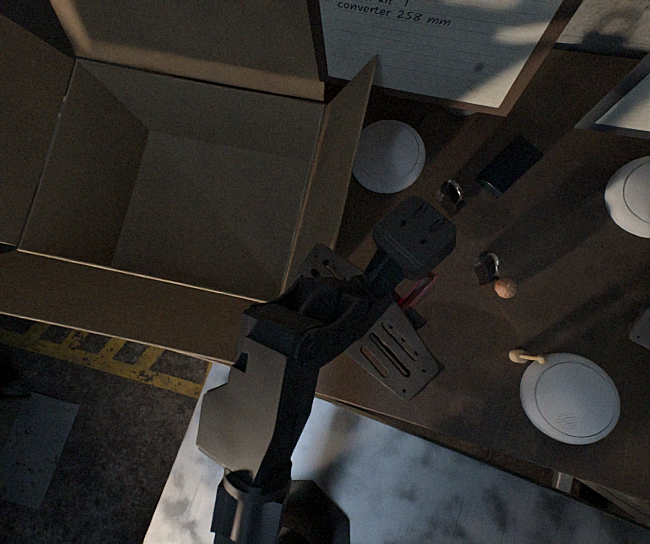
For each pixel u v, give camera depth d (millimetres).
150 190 807
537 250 728
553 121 760
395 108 791
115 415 1659
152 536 775
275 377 261
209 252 778
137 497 1605
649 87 422
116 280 548
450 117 779
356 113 469
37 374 1713
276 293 754
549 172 747
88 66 642
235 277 766
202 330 465
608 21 723
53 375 1706
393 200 765
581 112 758
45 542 1613
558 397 658
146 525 1588
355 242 759
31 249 615
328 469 764
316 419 779
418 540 734
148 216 800
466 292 728
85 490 1627
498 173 726
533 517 725
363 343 364
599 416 652
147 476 1613
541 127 760
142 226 797
